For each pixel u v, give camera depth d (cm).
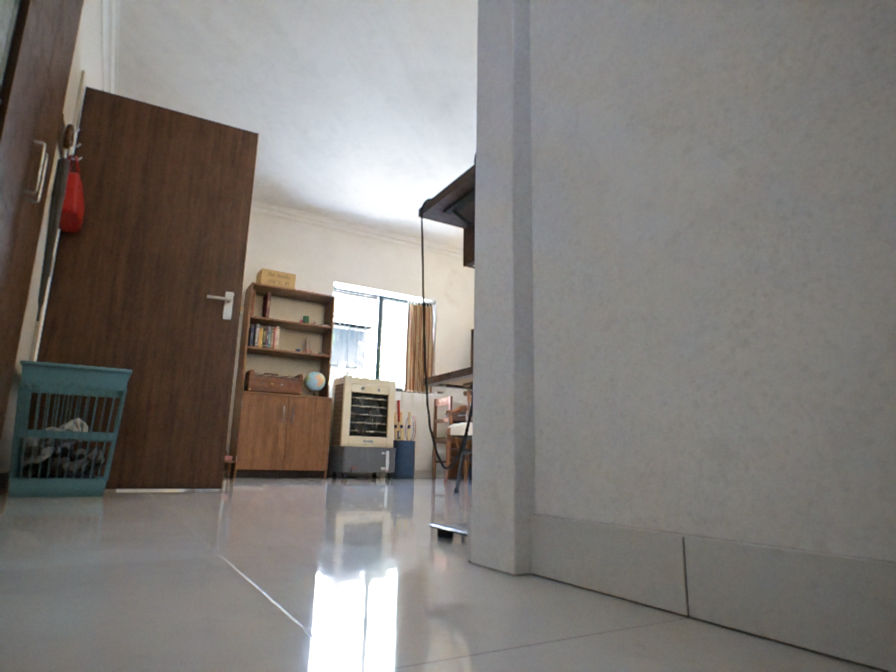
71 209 258.7
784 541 55.0
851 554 50.0
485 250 101.5
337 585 74.1
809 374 54.9
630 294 76.0
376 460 568.0
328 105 436.0
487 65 109.5
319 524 145.8
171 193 310.1
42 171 197.5
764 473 57.5
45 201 231.6
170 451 287.4
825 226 55.4
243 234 324.6
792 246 58.0
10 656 45.5
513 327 91.3
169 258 303.7
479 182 106.5
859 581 48.2
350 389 573.7
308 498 247.5
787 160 59.6
